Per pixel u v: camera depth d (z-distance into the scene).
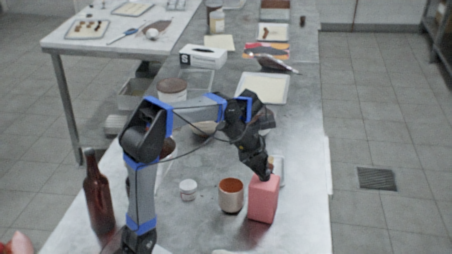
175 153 1.218
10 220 2.661
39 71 4.367
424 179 2.923
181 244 1.264
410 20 5.002
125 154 0.995
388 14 5.001
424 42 4.825
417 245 2.460
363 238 2.497
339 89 3.984
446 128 3.423
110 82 4.164
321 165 1.564
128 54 2.517
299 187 1.466
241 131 1.183
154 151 0.981
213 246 1.256
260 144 1.191
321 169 1.545
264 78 2.144
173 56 2.392
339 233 2.526
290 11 2.836
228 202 1.338
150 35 2.561
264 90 2.040
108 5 3.134
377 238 2.498
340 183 2.890
